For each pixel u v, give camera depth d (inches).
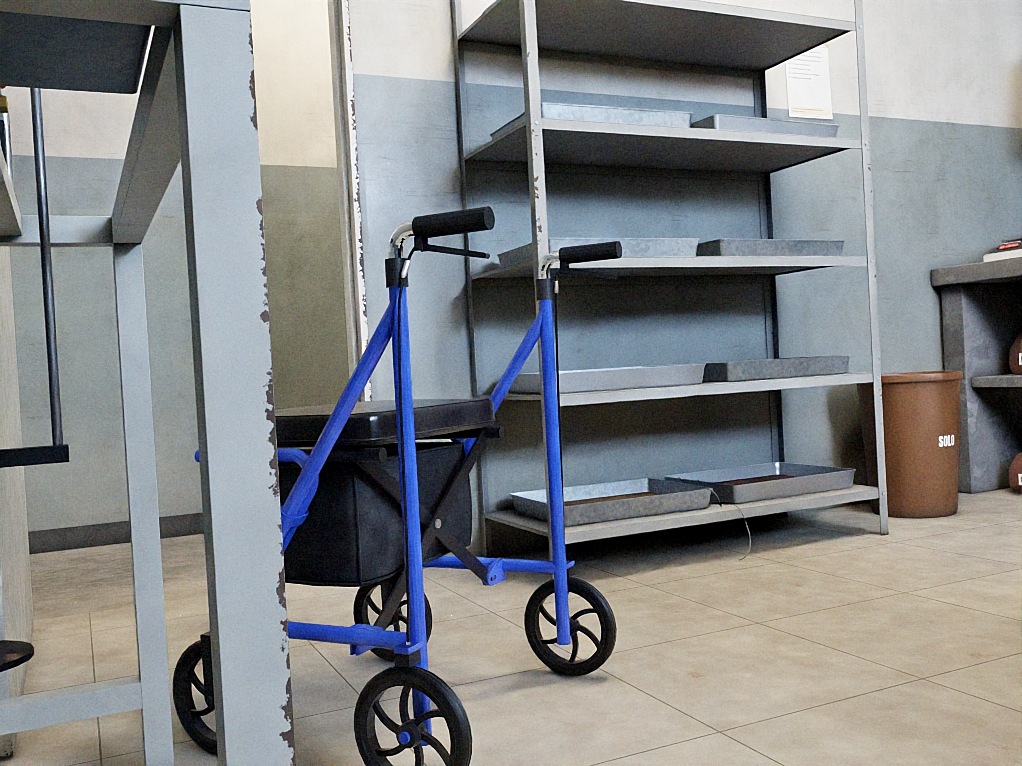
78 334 142.82
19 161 139.66
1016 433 151.19
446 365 115.18
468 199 116.37
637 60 126.72
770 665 71.71
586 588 70.79
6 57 28.41
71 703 54.37
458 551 67.23
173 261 148.62
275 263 155.30
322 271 158.57
